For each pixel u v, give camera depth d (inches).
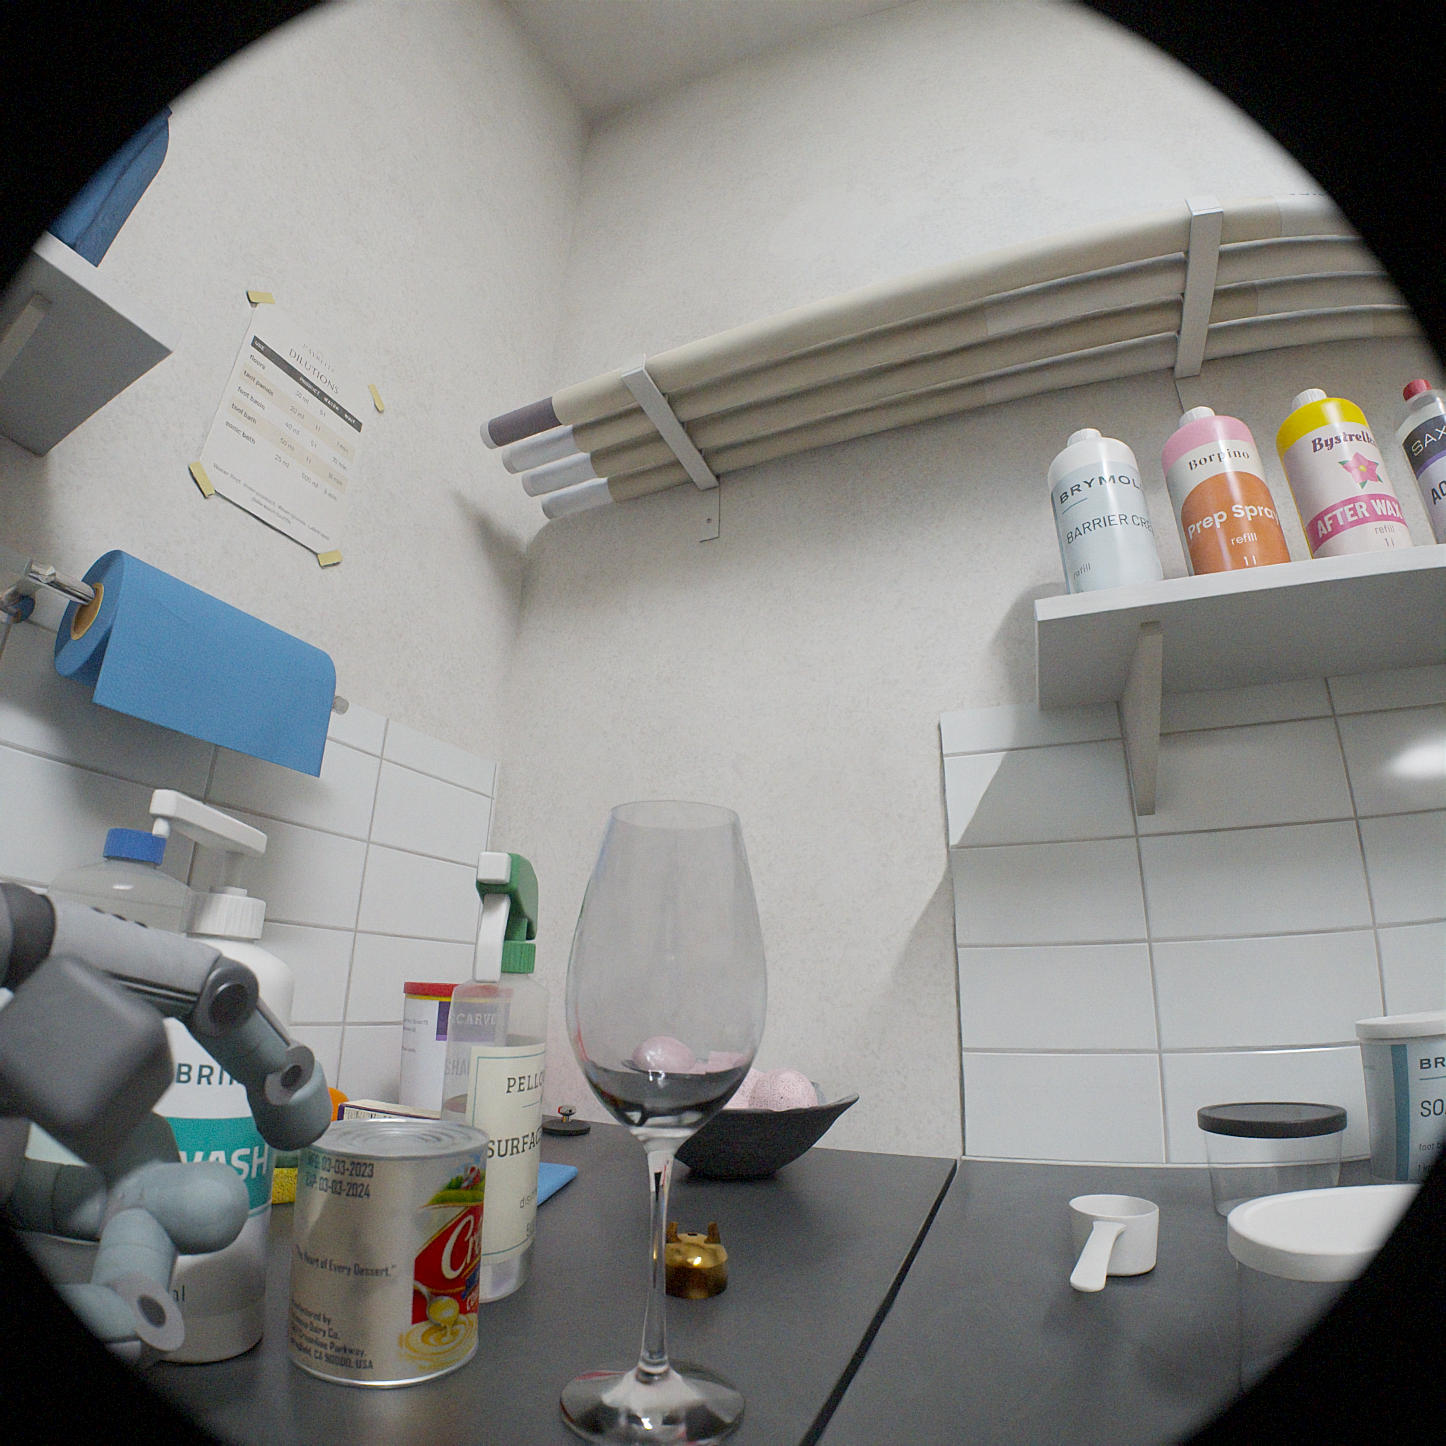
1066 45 40.11
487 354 43.91
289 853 28.37
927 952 29.16
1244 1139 22.43
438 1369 10.02
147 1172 7.01
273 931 27.29
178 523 25.40
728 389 34.21
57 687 20.87
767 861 33.14
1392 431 26.41
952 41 44.41
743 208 47.24
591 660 40.97
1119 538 24.52
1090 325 29.44
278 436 29.58
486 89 45.36
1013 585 31.98
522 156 49.16
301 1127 8.63
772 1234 17.77
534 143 50.82
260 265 28.95
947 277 27.95
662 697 38.20
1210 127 33.95
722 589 38.57
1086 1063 25.33
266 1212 10.76
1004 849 28.72
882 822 31.45
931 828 30.51
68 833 20.82
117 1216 6.47
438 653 37.88
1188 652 24.04
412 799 34.78
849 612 35.02
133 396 23.79
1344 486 21.70
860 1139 28.13
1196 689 26.99
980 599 32.45
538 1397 9.72
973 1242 16.89
